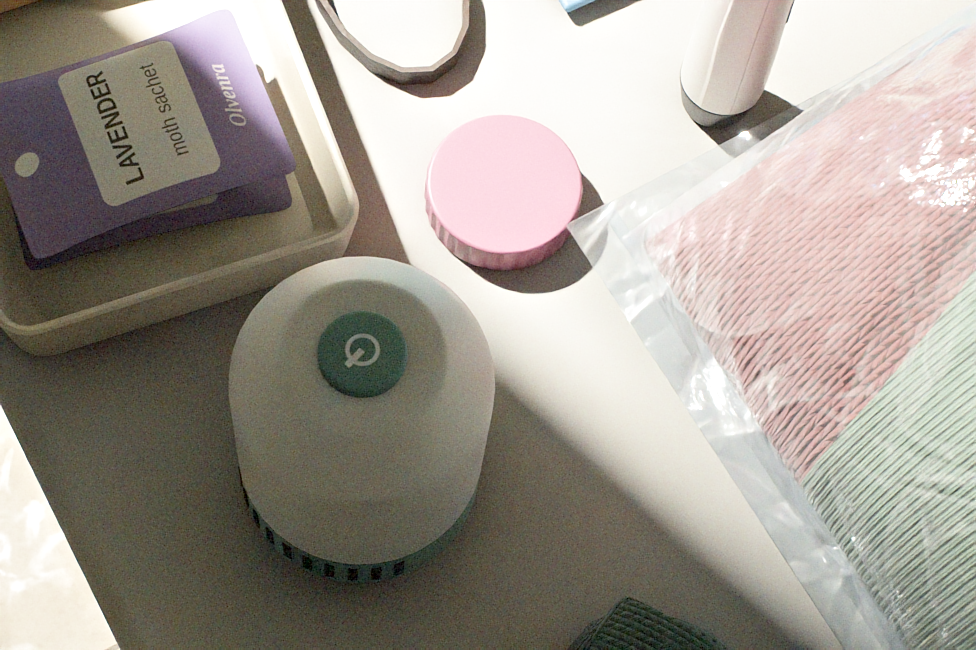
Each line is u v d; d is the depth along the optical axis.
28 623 1.378
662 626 0.573
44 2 0.686
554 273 0.661
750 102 0.661
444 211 0.653
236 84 0.649
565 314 0.656
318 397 0.525
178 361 0.647
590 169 0.675
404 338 0.529
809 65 0.691
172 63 0.645
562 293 0.659
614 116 0.682
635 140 0.679
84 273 0.652
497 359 0.650
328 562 0.586
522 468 0.638
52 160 0.633
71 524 0.628
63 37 0.681
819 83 0.689
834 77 0.690
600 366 0.651
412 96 0.682
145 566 0.623
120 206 0.629
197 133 0.636
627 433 0.643
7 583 1.388
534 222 0.652
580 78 0.687
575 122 0.681
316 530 0.559
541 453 0.640
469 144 0.661
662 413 0.646
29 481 1.413
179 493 0.631
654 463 0.640
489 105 0.682
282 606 0.620
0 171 0.663
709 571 0.628
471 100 0.682
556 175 0.658
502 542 0.629
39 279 0.651
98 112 0.636
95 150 0.632
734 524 0.634
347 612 0.620
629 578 0.626
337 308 0.534
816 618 0.624
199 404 0.642
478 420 0.537
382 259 0.552
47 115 0.638
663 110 0.683
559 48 0.690
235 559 0.625
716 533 0.632
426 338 0.531
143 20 0.685
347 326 0.528
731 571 0.628
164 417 0.640
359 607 0.621
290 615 0.619
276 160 0.641
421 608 0.621
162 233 0.649
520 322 0.655
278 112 0.673
